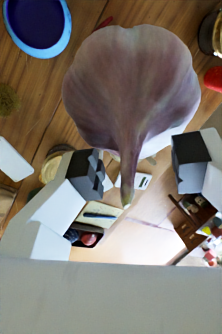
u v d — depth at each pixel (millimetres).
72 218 71
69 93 63
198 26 363
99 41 53
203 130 58
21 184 468
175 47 52
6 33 293
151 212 1845
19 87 343
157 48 50
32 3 276
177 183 62
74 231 591
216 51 337
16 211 512
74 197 69
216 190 52
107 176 515
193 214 1677
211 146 52
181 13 342
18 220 55
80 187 67
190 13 345
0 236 1490
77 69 57
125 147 54
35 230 50
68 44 325
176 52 51
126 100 54
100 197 72
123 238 1986
